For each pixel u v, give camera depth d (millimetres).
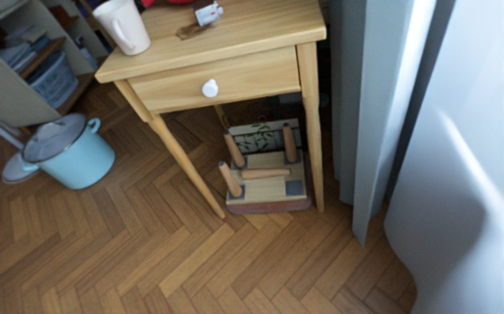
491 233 340
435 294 481
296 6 499
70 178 1272
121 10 466
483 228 375
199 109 1552
